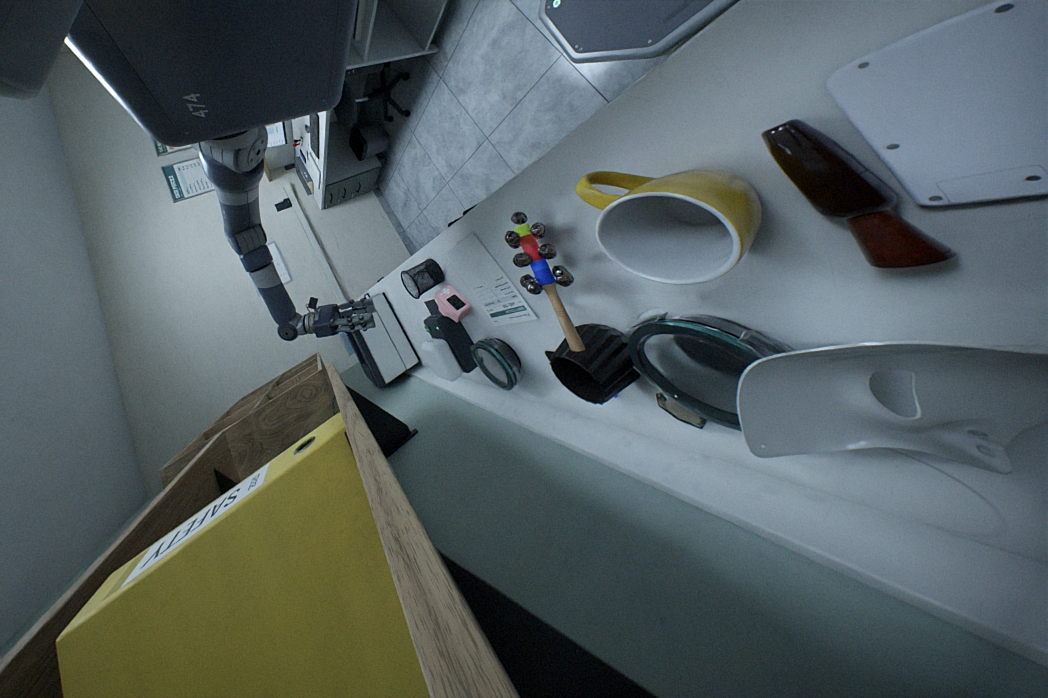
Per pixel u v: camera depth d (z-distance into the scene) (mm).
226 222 614
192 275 2287
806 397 215
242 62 267
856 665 198
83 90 2740
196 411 1946
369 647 288
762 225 238
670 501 341
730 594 254
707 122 243
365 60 1365
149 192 2481
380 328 1276
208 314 2200
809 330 239
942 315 186
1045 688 164
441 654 97
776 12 195
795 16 190
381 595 305
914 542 220
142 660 255
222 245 2434
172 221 2424
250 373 2103
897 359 183
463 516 471
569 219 387
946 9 152
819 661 206
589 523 365
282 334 754
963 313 180
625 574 302
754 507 285
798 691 200
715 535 294
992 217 162
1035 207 152
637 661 247
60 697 263
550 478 452
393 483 194
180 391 1971
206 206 2541
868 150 186
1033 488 182
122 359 1973
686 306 308
